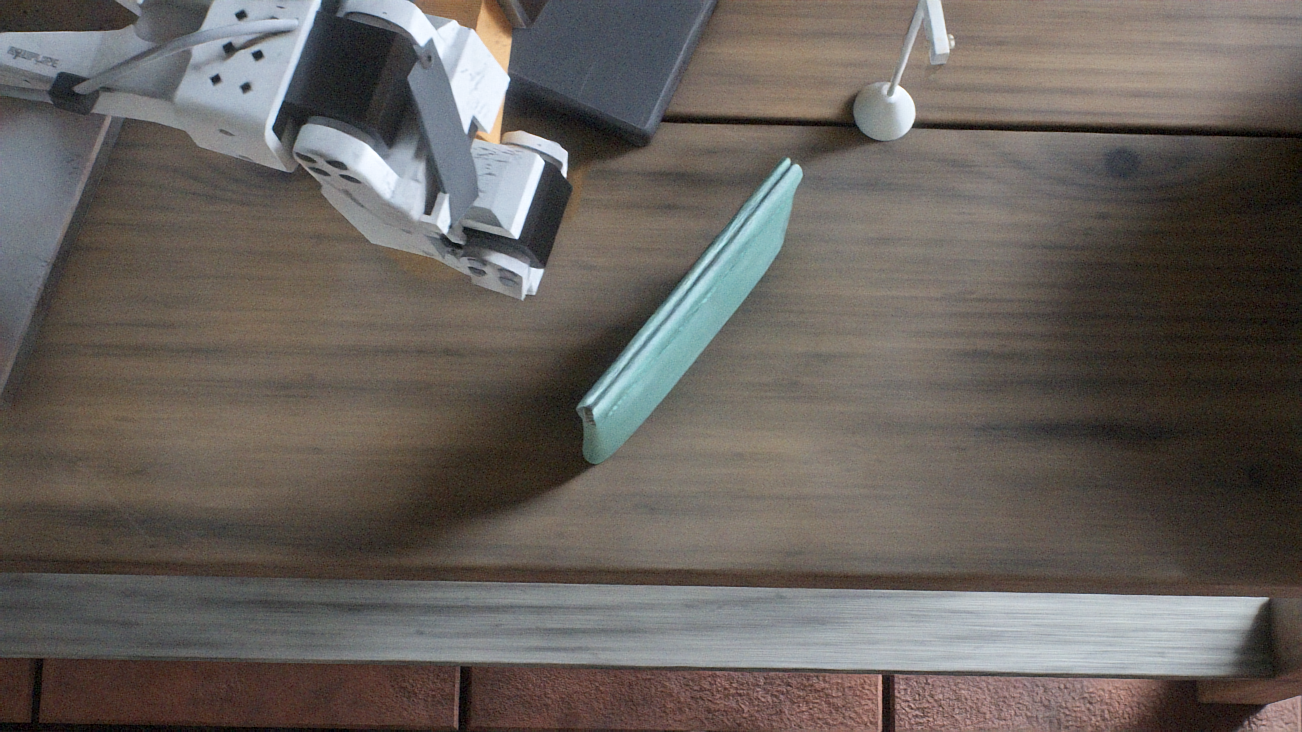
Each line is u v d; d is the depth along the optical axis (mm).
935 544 898
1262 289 924
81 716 1665
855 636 1491
